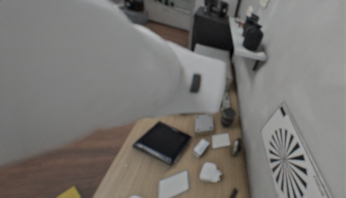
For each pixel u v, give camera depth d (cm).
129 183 42.7
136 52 6.4
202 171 50.1
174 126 62.1
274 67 51.9
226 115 65.8
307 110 32.6
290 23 46.5
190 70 12.6
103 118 5.8
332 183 24.2
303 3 41.5
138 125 56.8
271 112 48.3
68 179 83.5
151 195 42.4
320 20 33.7
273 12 61.8
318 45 32.9
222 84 14.2
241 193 51.5
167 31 288.0
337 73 26.9
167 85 10.0
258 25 55.1
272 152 42.4
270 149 43.8
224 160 58.6
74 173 86.3
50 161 86.5
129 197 39.2
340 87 25.8
